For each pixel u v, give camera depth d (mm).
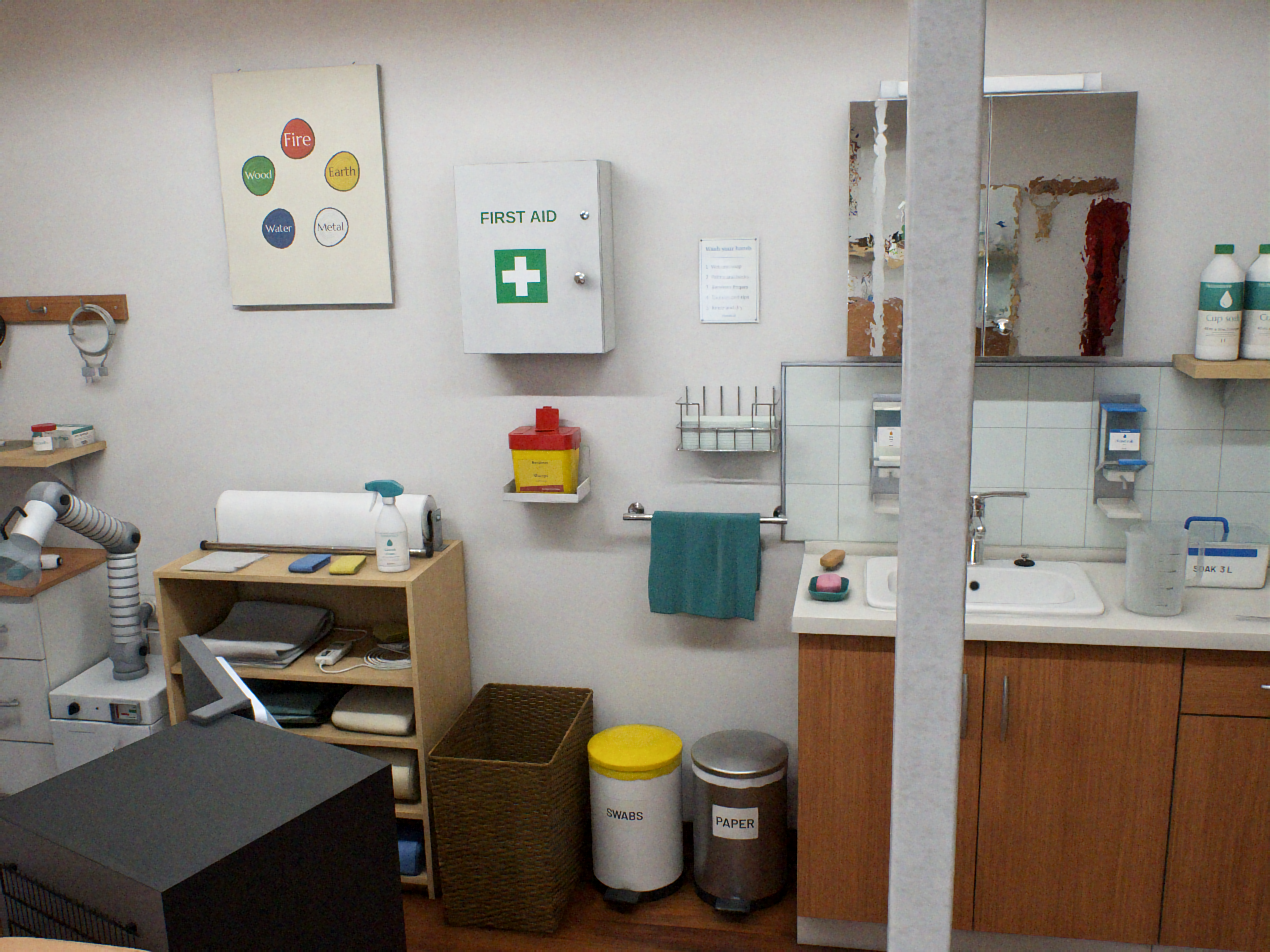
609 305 2904
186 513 3341
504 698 3223
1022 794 2550
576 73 2865
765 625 3082
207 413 3259
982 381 2833
